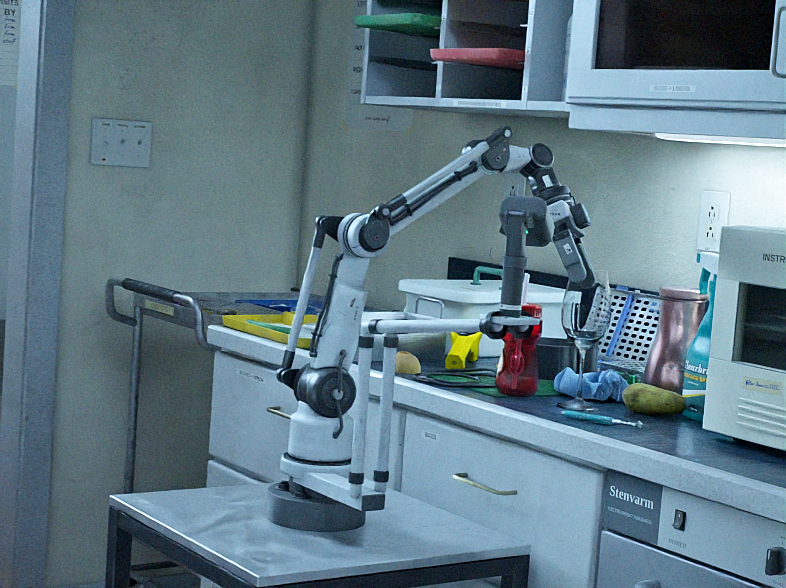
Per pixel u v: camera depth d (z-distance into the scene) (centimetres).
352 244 237.4
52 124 369.7
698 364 246.1
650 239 306.7
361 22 327.8
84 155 377.3
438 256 364.3
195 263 398.7
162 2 384.3
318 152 407.9
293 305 394.8
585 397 258.2
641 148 308.9
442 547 231.2
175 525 232.6
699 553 210.6
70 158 375.3
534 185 251.8
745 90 244.3
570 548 232.2
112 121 379.9
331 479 231.8
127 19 379.4
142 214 388.2
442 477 258.5
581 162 323.4
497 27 320.4
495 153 245.5
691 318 255.7
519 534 242.0
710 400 229.4
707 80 251.0
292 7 406.1
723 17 290.1
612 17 280.9
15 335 378.0
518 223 200.8
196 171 395.6
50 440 379.4
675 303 255.9
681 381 254.9
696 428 239.5
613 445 222.6
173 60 388.0
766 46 281.5
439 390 258.2
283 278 414.7
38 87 368.3
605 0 279.4
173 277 395.5
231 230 403.6
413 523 244.6
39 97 368.0
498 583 249.6
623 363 284.1
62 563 387.2
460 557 229.1
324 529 235.1
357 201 392.6
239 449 315.0
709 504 209.2
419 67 341.1
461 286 310.6
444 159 362.5
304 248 413.4
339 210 399.4
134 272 388.9
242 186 403.9
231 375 317.8
